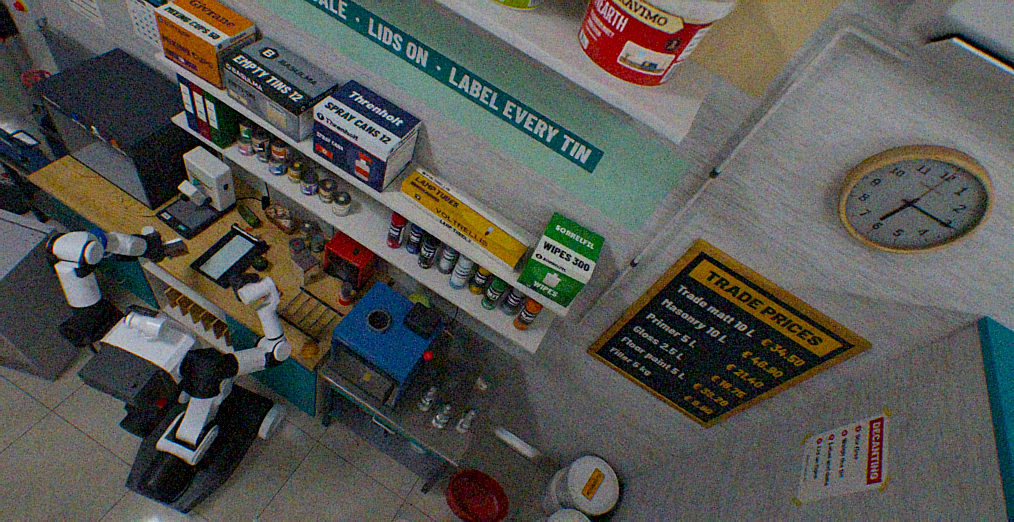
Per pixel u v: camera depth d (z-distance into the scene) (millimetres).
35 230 2380
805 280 1596
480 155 1885
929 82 1131
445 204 1879
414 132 1884
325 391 2625
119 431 2754
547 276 1793
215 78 1943
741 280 1688
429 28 1633
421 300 2552
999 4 853
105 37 2515
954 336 1477
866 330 1610
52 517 2486
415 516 2936
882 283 1485
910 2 1059
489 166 1900
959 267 1356
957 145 1182
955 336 1474
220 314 2668
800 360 1791
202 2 1929
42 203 3093
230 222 2621
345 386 2334
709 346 1953
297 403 2947
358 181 1926
